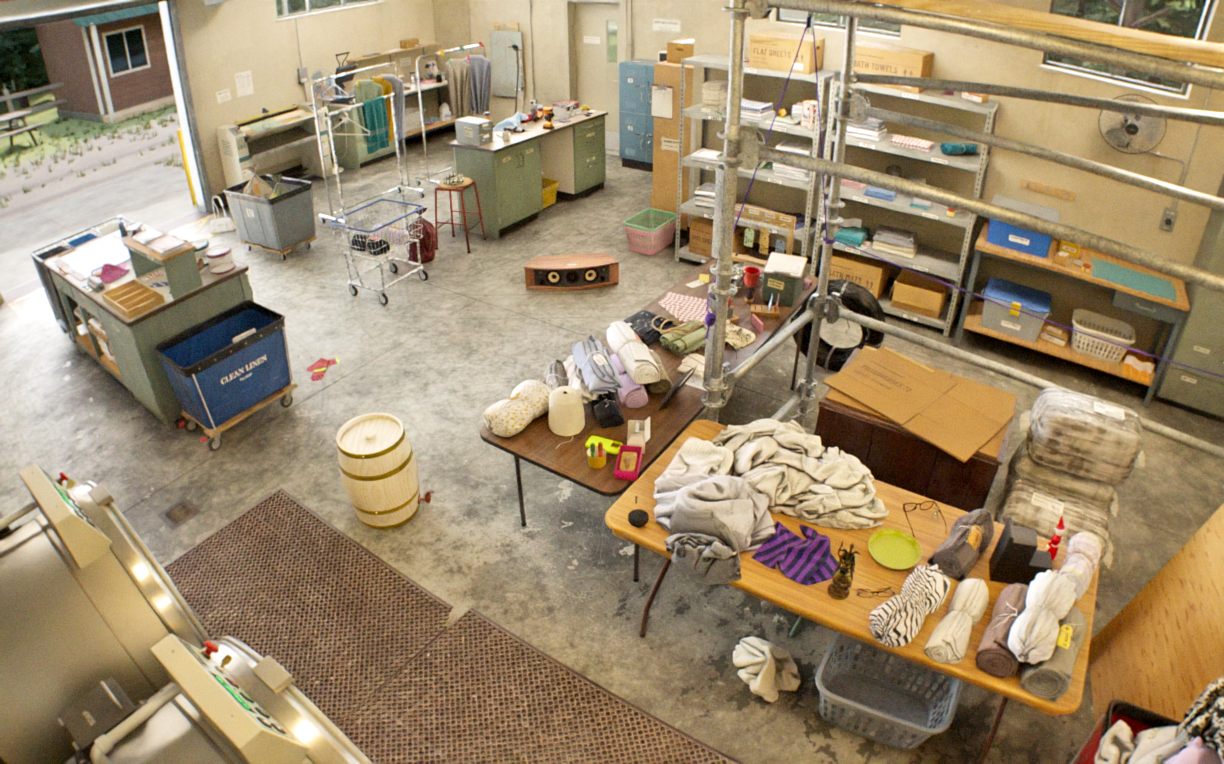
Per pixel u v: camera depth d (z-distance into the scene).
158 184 9.540
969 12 1.995
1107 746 1.780
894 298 5.567
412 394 4.806
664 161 6.812
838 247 5.630
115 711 1.205
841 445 3.206
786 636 3.111
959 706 2.703
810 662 2.979
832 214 3.625
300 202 6.665
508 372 5.033
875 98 5.344
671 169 6.809
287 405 4.657
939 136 5.184
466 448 4.314
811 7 2.183
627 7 8.503
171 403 4.386
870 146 5.102
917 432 2.934
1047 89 4.529
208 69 7.627
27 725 1.331
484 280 6.307
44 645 1.416
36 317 5.931
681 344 3.739
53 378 4.980
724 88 5.874
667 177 6.875
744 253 6.488
